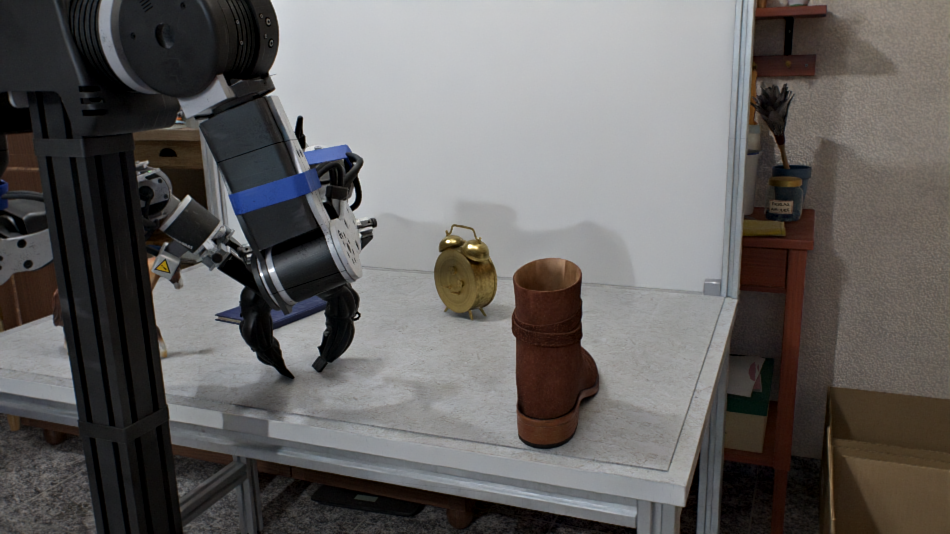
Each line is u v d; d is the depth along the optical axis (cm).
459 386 108.8
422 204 167.0
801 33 197.1
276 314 138.8
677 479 83.8
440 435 94.6
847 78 195.7
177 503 89.3
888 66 191.8
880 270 203.1
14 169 227.1
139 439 83.6
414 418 99.3
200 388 110.5
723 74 139.8
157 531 86.7
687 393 104.5
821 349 213.1
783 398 181.4
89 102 74.1
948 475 137.8
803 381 216.9
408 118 163.5
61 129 74.8
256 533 201.4
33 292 236.2
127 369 82.0
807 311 212.2
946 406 201.8
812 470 220.5
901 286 202.2
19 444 258.9
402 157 166.1
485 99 156.6
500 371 113.6
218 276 169.8
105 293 77.9
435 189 165.1
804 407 218.4
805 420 219.2
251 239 70.7
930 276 199.1
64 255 79.4
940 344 201.9
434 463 93.2
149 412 84.4
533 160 156.0
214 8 64.3
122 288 79.8
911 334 203.9
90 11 68.4
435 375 112.8
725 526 203.3
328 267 71.3
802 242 170.7
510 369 114.3
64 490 229.6
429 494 199.2
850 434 212.1
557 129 152.8
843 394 210.3
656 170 147.9
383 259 173.6
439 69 158.6
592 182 152.8
